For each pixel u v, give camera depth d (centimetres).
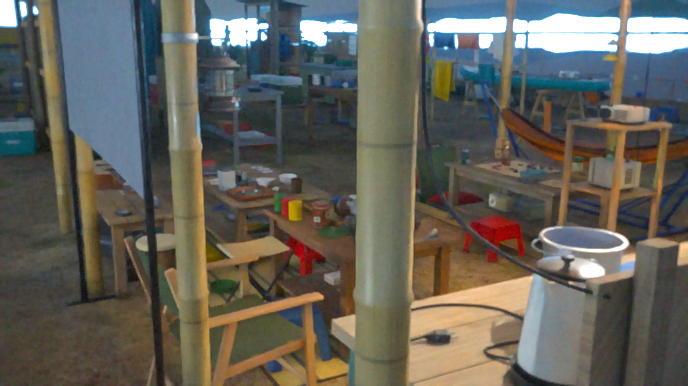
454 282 416.0
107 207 399.5
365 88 91.6
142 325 353.0
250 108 1344.4
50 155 827.3
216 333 271.3
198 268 196.7
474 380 128.8
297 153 852.3
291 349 254.3
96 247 388.4
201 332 201.5
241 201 428.1
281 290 388.7
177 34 179.1
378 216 94.7
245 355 249.3
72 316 363.9
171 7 178.0
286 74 1649.6
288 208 366.4
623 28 558.5
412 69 91.0
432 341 144.8
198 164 190.7
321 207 342.0
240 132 800.5
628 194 414.3
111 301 384.0
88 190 379.2
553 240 166.5
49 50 477.6
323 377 299.9
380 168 93.0
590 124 413.2
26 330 346.9
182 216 191.9
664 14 1072.6
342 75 910.0
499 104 659.5
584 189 428.4
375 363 100.2
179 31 179.6
